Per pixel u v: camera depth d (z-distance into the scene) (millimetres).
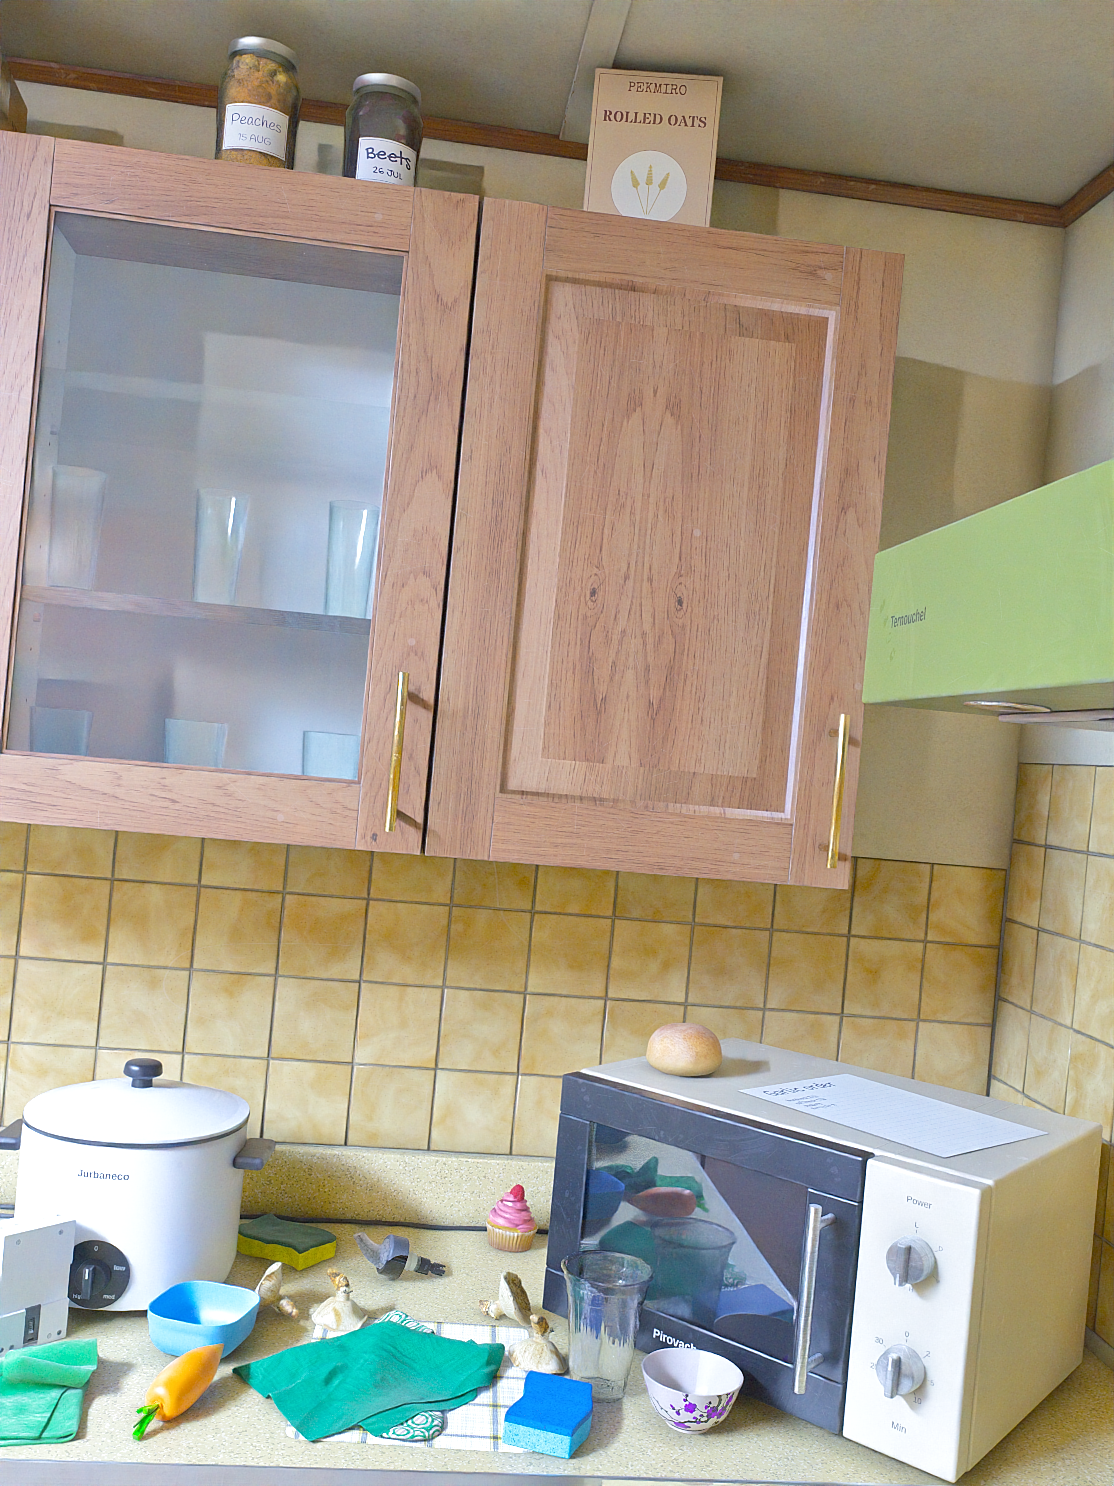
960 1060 1858
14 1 1553
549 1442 1201
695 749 1474
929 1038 1853
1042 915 1753
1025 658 805
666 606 1469
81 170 1394
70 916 1721
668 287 1467
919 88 1566
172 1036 1736
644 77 1562
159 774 1408
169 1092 1491
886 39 1470
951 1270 1201
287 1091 1754
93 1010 1724
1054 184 1779
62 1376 1217
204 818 1414
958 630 908
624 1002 1804
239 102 1487
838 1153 1276
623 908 1803
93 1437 1166
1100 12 1384
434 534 1439
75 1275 1367
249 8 1522
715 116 1558
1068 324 1829
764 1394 1309
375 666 1433
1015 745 1862
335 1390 1270
